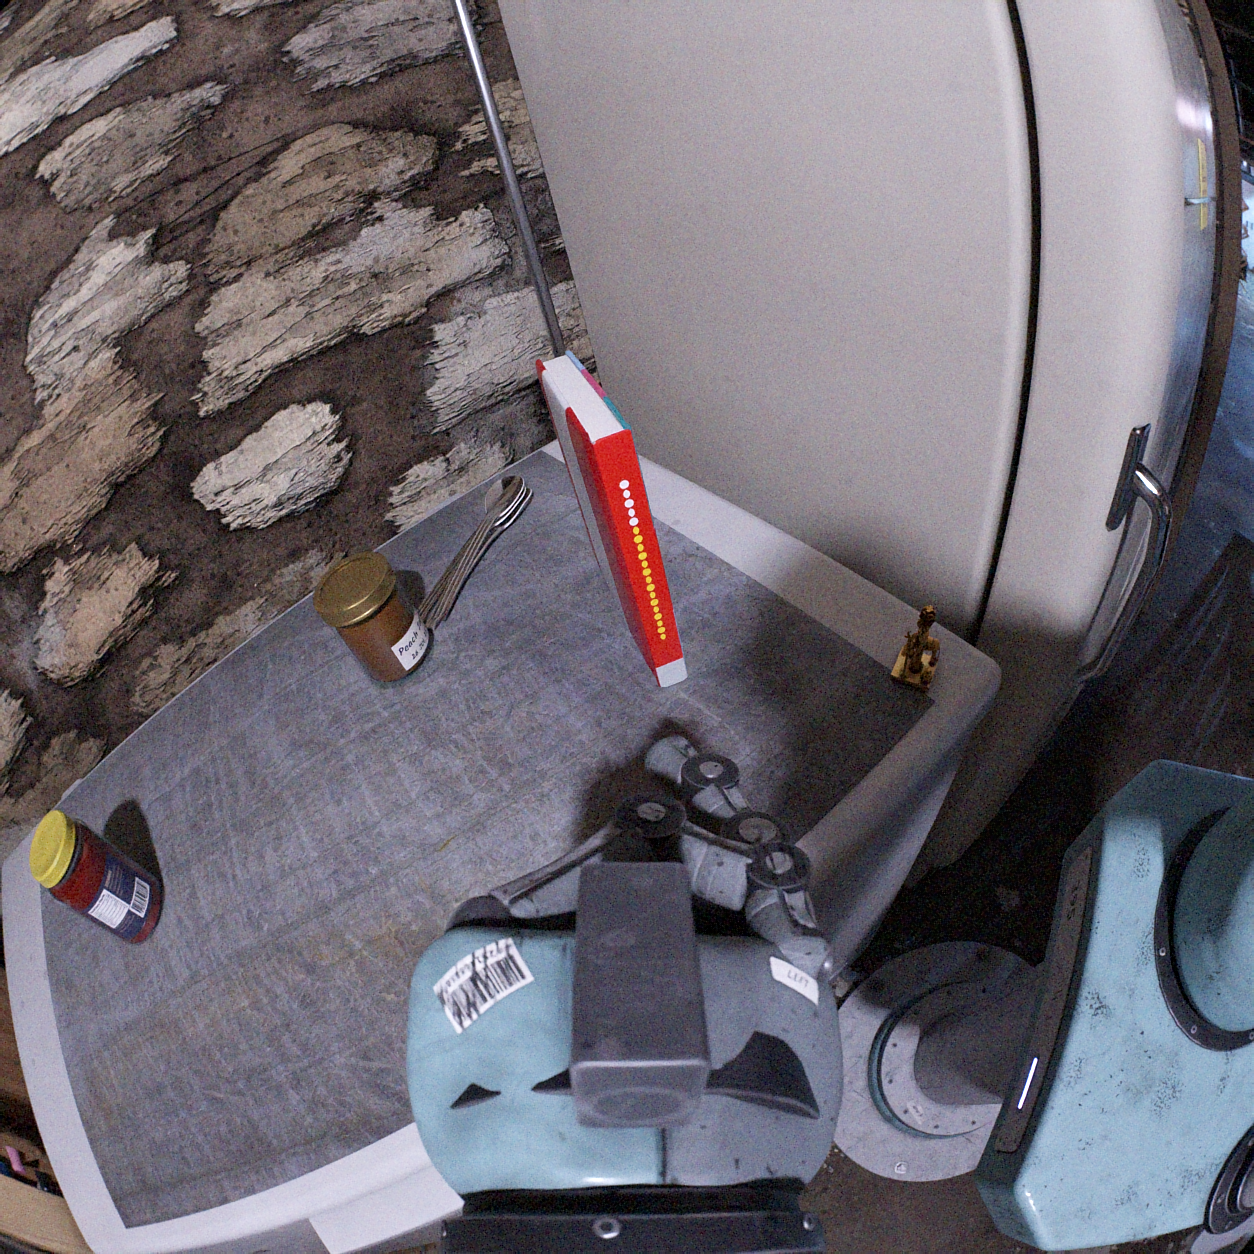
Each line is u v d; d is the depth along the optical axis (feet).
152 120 1.069
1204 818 0.818
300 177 1.638
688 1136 0.205
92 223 1.196
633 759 1.415
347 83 1.510
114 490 1.816
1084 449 1.146
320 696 1.753
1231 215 1.772
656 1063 0.172
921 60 0.785
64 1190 0.515
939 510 1.673
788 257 1.529
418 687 1.697
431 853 1.338
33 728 1.917
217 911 1.292
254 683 1.863
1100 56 0.456
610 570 1.489
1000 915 3.289
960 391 1.366
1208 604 4.309
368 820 1.427
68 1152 0.655
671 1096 0.184
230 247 1.631
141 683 2.276
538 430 3.068
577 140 1.796
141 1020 1.057
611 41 1.318
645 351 2.392
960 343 1.275
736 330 1.906
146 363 1.701
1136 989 0.678
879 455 1.749
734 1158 0.202
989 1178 0.632
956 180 0.972
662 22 1.145
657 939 0.222
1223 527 4.862
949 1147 2.266
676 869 0.258
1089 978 0.731
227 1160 0.799
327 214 1.817
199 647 2.391
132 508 1.938
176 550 2.167
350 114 1.613
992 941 3.191
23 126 0.601
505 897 0.347
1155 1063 0.564
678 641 1.439
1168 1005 0.623
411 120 1.785
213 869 1.385
